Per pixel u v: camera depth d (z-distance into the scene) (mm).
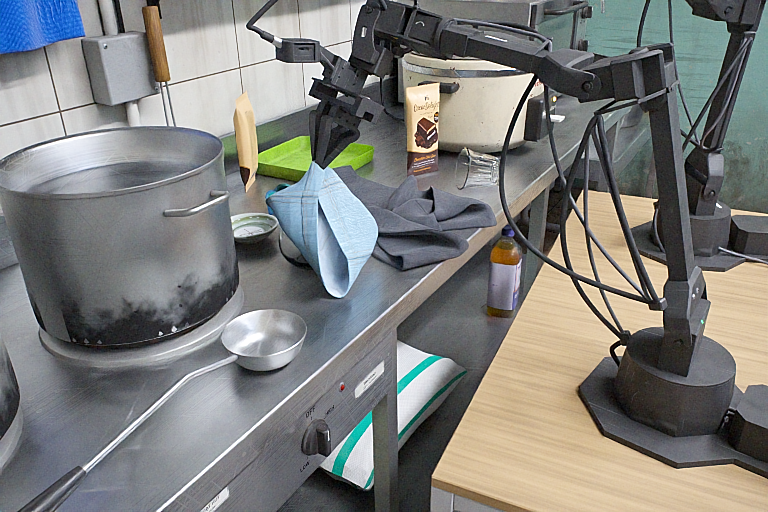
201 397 676
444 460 742
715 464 725
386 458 999
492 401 833
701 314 750
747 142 2916
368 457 1277
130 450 608
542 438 771
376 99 1721
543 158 1362
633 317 1006
